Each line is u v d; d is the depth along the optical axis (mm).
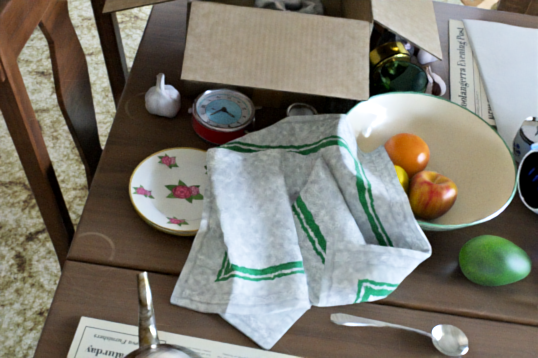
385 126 1170
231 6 1079
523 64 1382
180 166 1094
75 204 1995
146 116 1179
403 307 1001
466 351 959
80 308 933
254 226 1024
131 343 902
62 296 941
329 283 986
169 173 1083
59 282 956
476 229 1102
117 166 1100
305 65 1046
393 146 1109
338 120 1095
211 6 1075
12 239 1895
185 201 1053
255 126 1193
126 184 1079
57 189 1137
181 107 1202
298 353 927
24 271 1835
